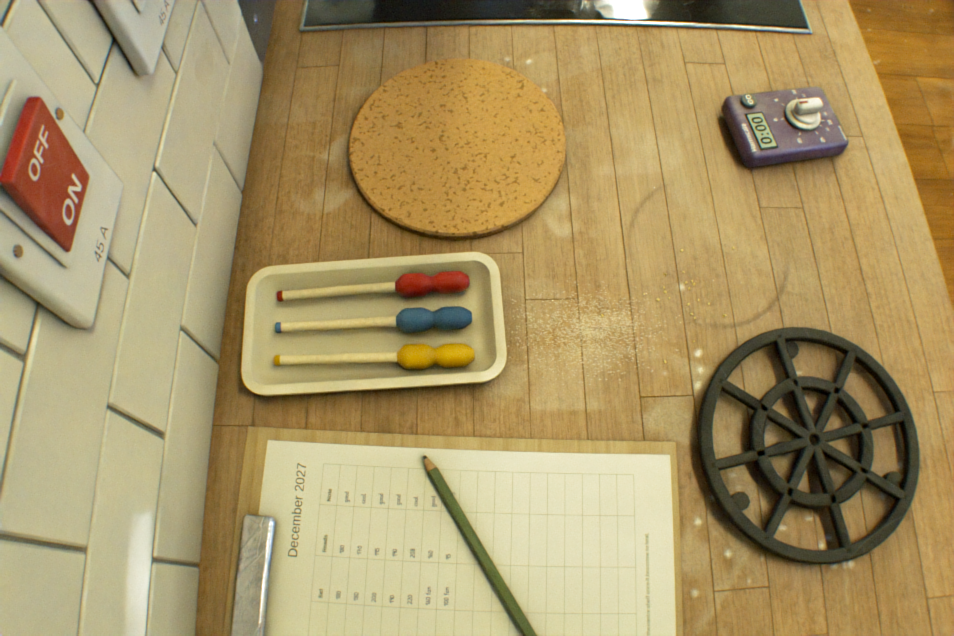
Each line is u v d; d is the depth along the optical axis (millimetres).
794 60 643
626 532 469
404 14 655
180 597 423
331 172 588
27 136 243
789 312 537
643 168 590
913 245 562
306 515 474
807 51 648
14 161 238
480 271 541
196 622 446
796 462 479
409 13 656
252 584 446
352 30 654
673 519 473
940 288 546
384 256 556
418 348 504
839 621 444
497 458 490
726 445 496
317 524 471
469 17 653
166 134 423
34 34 278
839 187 584
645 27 656
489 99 606
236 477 487
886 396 509
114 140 357
